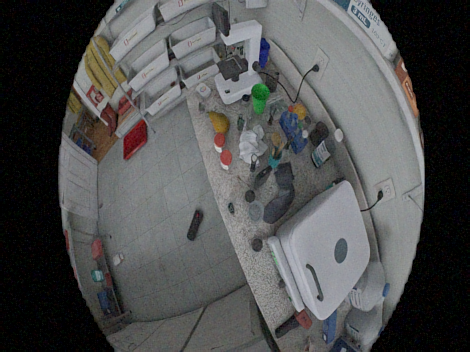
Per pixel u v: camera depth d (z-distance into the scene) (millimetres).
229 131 610
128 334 591
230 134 606
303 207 490
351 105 391
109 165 1587
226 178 559
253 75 633
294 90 673
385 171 302
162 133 1670
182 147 1607
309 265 273
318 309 254
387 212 312
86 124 1636
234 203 535
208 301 1190
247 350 380
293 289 364
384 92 216
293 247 304
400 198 232
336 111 485
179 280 1238
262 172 427
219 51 1756
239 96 625
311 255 294
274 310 429
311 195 537
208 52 1611
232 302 965
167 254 1305
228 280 1252
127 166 1569
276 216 517
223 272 1273
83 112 1420
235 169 568
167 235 1357
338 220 311
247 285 1159
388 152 270
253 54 524
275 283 458
